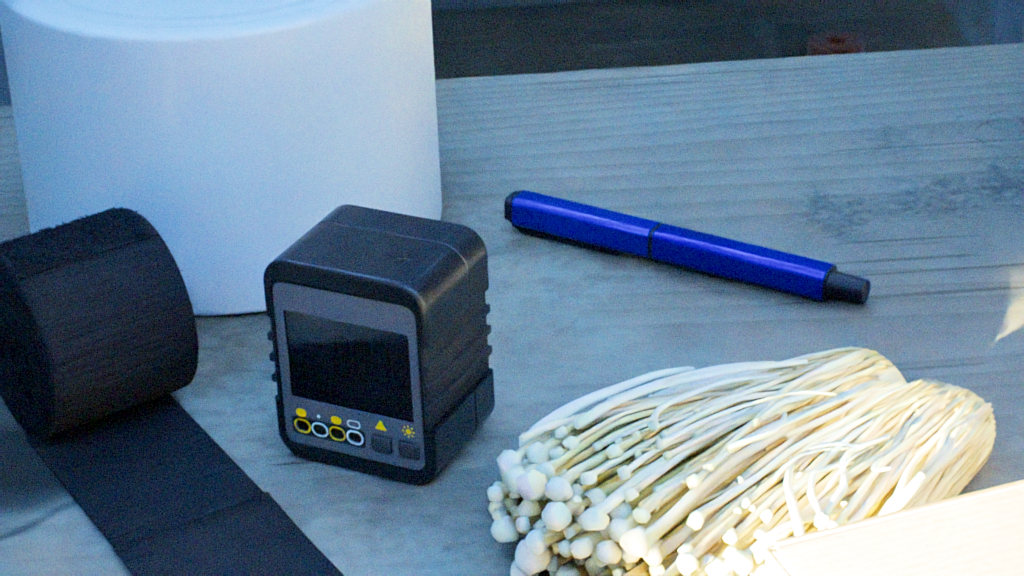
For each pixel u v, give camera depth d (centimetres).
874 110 94.4
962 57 99.0
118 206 79.5
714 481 64.6
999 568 48.0
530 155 92.0
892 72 97.8
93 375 71.5
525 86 98.1
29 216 84.8
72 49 77.4
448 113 96.0
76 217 80.9
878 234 84.6
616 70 99.3
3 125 96.8
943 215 85.8
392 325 68.4
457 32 303.1
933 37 294.8
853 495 64.0
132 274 72.2
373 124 80.2
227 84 76.8
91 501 70.6
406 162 82.4
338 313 69.2
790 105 95.2
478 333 71.6
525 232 85.4
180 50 76.2
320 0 78.3
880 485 64.2
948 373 75.6
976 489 69.5
